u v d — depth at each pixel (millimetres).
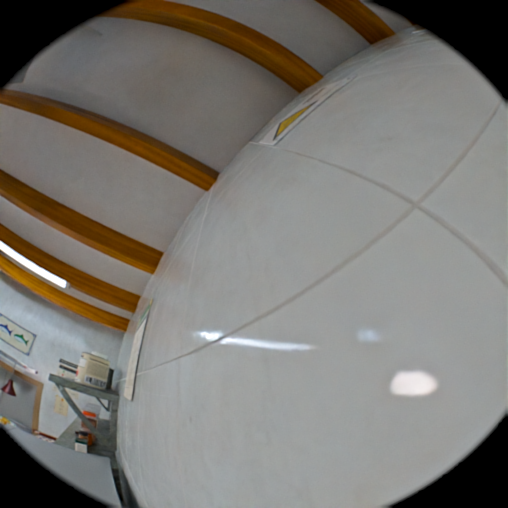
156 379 164
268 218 130
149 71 305
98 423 555
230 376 79
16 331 667
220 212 262
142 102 403
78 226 632
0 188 274
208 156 624
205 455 51
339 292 59
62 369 866
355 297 53
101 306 1289
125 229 804
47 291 971
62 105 234
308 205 98
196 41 236
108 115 397
